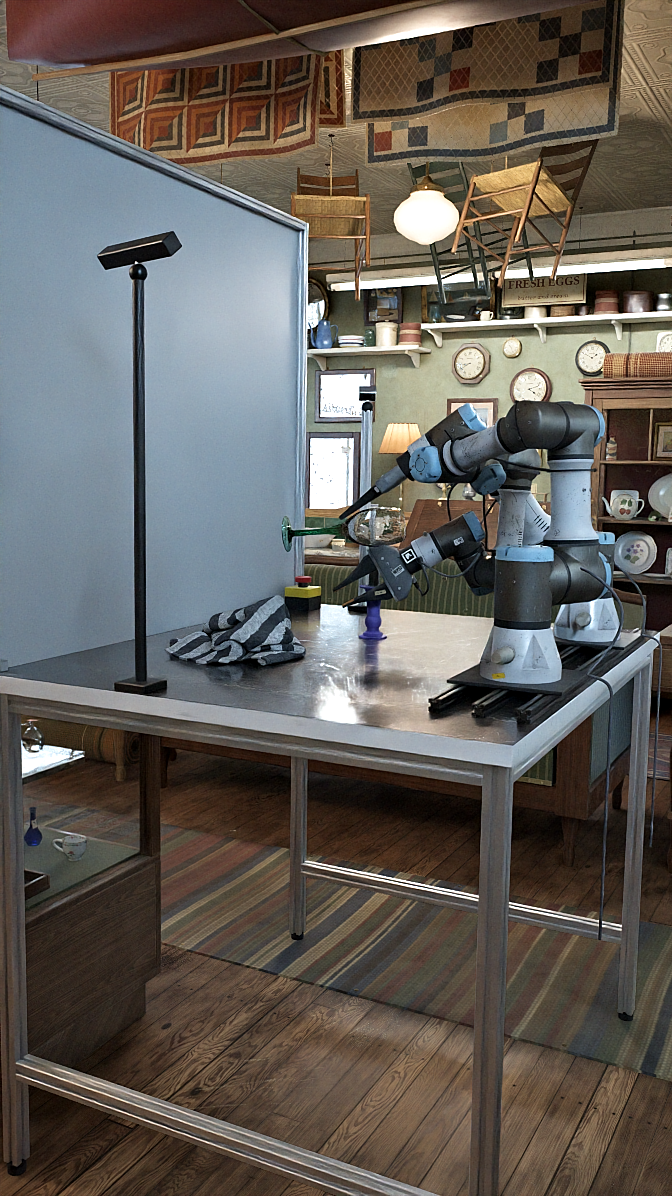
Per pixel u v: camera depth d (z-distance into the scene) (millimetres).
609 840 3581
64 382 1883
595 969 2645
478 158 3507
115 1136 1967
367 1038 2318
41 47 3138
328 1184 1556
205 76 3767
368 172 6643
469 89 3280
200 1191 1822
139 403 1596
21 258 1768
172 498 2202
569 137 3314
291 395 2626
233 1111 2049
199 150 3792
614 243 7682
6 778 1765
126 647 2019
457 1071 2196
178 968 2626
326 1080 2157
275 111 3669
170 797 3969
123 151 1960
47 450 1855
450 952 2725
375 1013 2424
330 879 2714
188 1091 2112
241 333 2399
